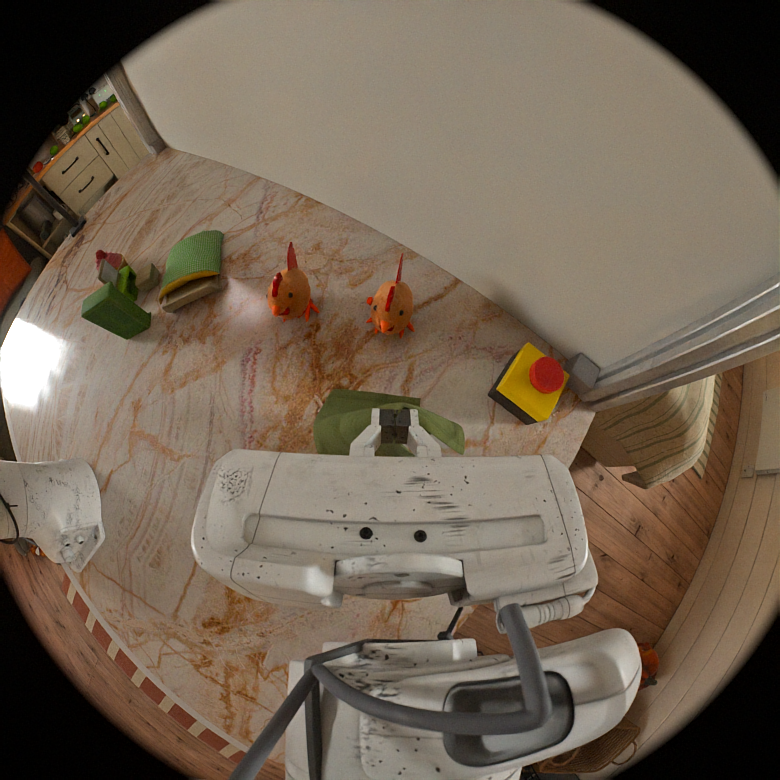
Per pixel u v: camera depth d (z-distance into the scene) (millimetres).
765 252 86
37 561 719
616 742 482
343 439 266
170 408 339
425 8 92
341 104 224
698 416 535
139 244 403
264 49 165
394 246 409
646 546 975
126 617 255
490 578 103
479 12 83
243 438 337
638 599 912
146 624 258
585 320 301
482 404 361
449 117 189
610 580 940
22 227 545
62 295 374
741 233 96
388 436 186
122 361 349
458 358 373
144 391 341
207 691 240
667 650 742
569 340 349
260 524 117
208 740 607
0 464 134
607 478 1043
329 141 288
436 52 131
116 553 281
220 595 288
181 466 323
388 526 123
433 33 114
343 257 400
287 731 51
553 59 95
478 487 138
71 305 369
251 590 98
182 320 369
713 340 152
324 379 359
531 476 143
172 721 612
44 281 383
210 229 410
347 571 98
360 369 364
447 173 252
